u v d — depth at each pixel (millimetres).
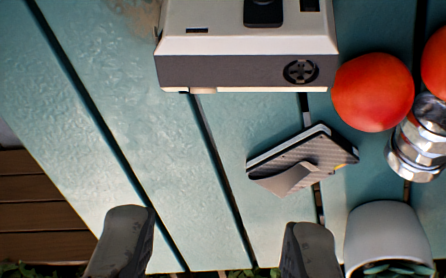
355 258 537
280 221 606
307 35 321
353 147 492
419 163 436
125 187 565
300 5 338
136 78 441
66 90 455
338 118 470
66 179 558
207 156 519
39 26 405
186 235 639
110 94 457
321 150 479
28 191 1614
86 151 520
